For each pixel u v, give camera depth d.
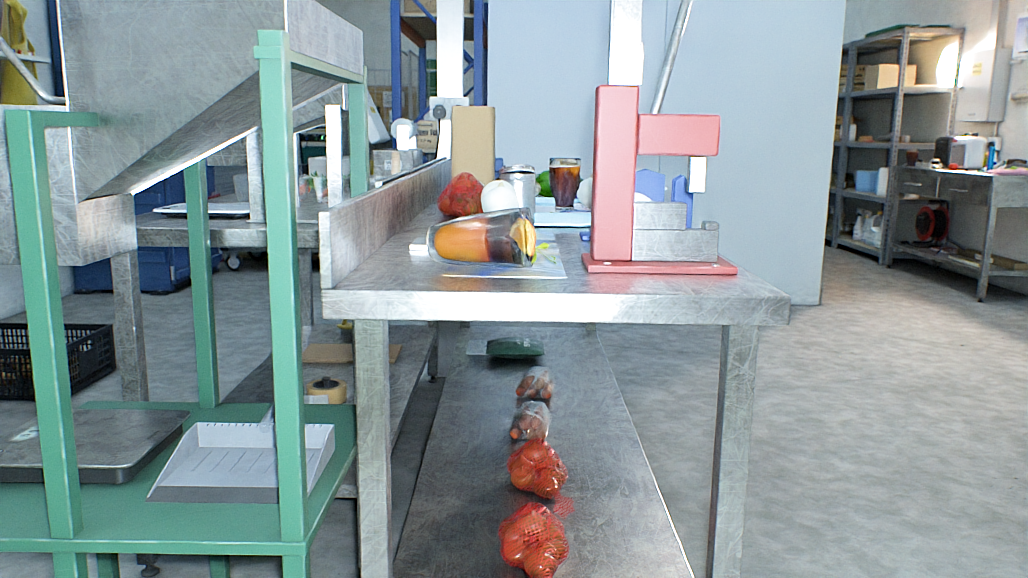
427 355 2.867
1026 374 3.504
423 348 2.914
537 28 4.552
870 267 6.283
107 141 1.179
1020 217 5.343
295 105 1.472
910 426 2.857
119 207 1.357
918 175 5.786
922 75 6.661
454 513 1.665
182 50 1.093
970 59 5.737
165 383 3.213
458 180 1.943
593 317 1.045
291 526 1.119
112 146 1.177
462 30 3.077
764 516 2.169
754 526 2.113
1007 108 5.501
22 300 4.400
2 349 2.940
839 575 1.884
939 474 2.455
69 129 1.202
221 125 1.282
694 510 2.198
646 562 1.487
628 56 1.171
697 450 2.613
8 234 1.232
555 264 1.254
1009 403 3.119
